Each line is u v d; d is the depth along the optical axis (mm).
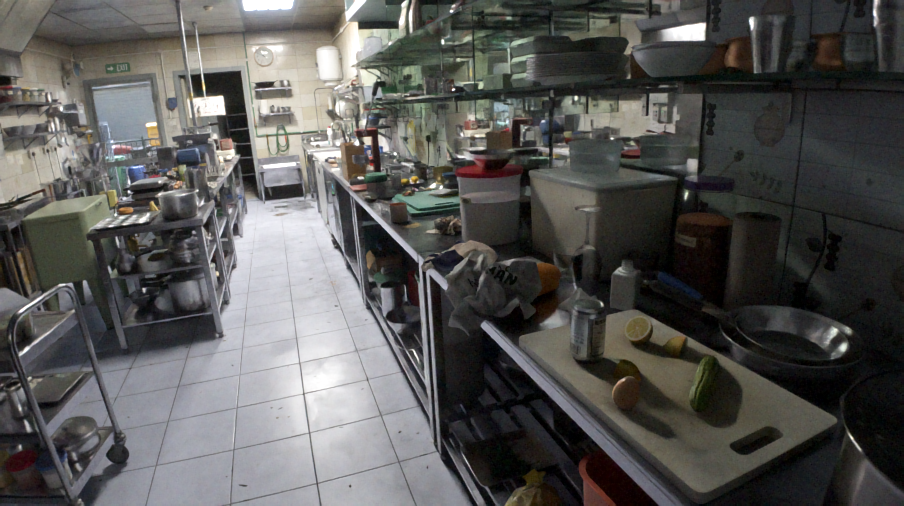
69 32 5454
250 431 2157
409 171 3551
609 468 903
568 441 1792
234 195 5414
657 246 1392
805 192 1037
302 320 3289
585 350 899
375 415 2239
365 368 2646
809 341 947
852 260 952
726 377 836
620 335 1014
